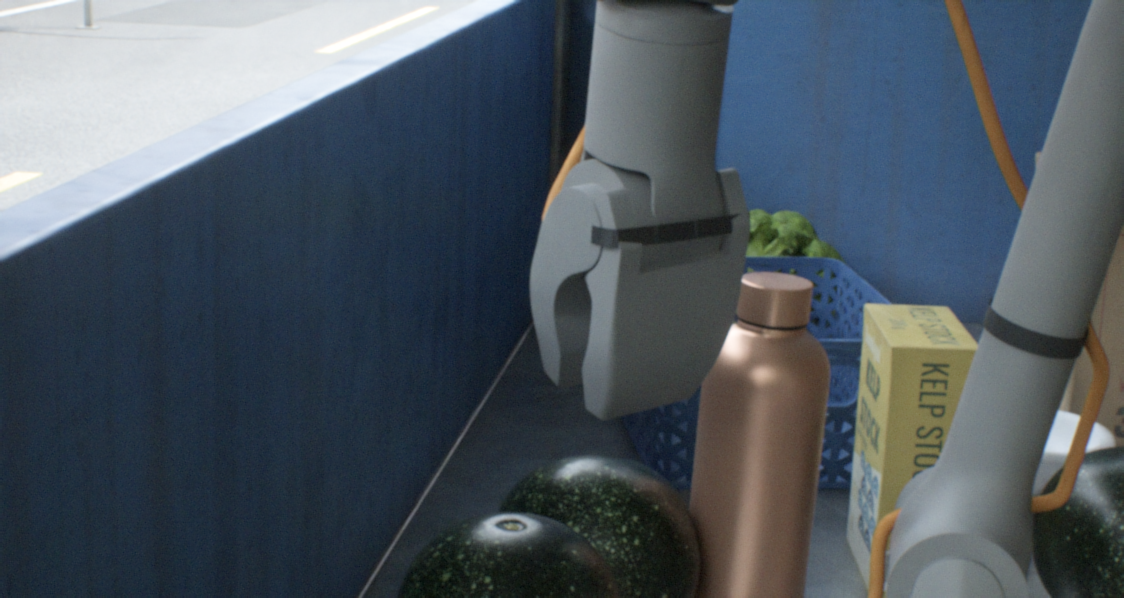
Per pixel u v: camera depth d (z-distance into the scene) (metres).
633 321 0.919
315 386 1.002
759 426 1.031
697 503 1.065
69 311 0.658
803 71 1.830
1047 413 0.886
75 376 0.668
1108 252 0.866
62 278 0.650
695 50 0.879
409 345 1.235
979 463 0.892
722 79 0.903
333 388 1.041
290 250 0.934
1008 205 1.832
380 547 1.190
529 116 1.677
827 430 1.357
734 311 0.958
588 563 0.942
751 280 1.042
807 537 1.066
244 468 0.883
